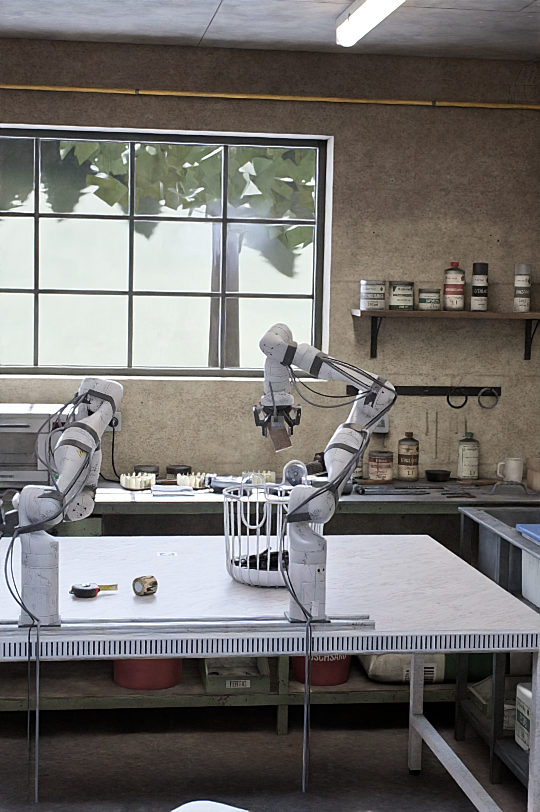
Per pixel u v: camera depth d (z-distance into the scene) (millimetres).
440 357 5829
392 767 4958
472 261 5811
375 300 5618
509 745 4734
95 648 3379
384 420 5771
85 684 5320
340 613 3681
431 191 5761
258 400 5740
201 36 5346
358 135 5699
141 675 5247
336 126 5684
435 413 5847
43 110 5520
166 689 5276
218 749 5107
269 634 3459
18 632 3390
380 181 5728
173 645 3406
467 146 5765
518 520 5196
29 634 3324
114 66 5542
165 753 5053
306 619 3486
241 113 5626
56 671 5487
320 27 5102
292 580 3504
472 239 5803
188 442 5716
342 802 4615
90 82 5535
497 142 5781
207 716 5489
